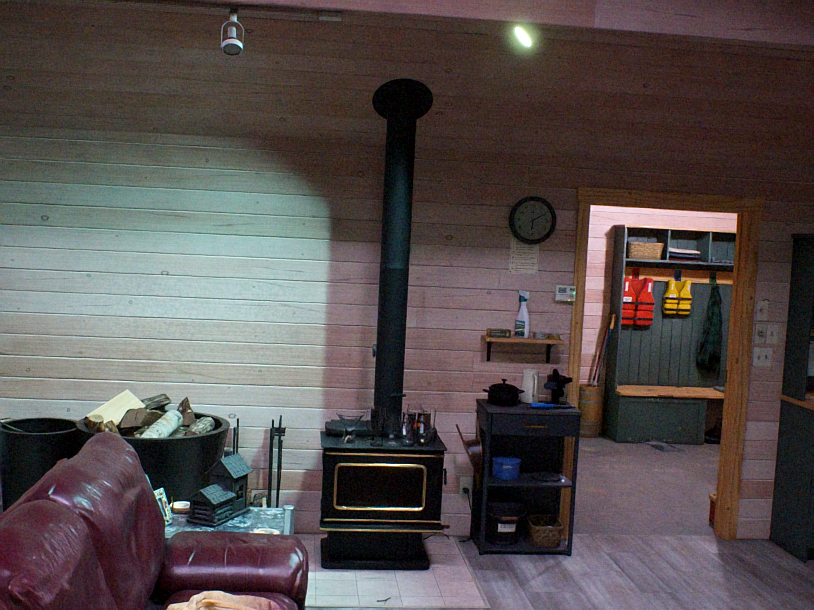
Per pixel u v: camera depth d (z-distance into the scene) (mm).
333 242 5318
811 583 4976
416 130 5174
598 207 8663
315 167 5276
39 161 5122
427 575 4838
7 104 4926
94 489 2867
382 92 4868
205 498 3836
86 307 5207
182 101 4925
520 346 5472
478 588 4686
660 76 4771
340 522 4843
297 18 4379
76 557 2432
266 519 3977
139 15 4347
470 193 5375
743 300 5577
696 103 4971
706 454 8088
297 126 5132
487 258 5413
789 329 5592
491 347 5455
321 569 4848
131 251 5211
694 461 7795
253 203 5256
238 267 5275
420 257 5374
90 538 2610
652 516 6122
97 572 2583
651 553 5369
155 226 5212
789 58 4650
